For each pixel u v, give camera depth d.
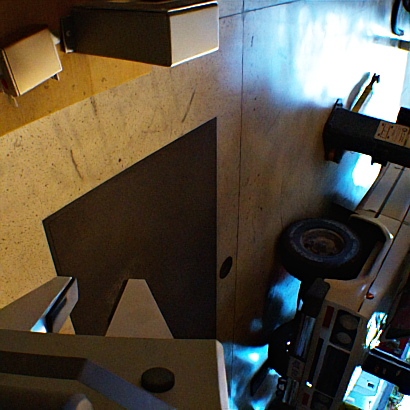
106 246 2.016
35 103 0.386
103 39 0.373
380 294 3.306
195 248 2.738
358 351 3.417
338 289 3.358
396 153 3.908
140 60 0.361
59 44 0.385
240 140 2.794
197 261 2.815
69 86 0.413
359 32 4.221
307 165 4.043
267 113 2.989
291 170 3.726
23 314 0.126
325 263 3.641
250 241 3.461
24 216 1.565
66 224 1.757
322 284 3.393
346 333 3.393
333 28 3.560
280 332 4.889
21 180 1.502
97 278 2.032
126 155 1.940
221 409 0.069
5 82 0.334
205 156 2.489
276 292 4.514
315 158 4.181
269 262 4.009
